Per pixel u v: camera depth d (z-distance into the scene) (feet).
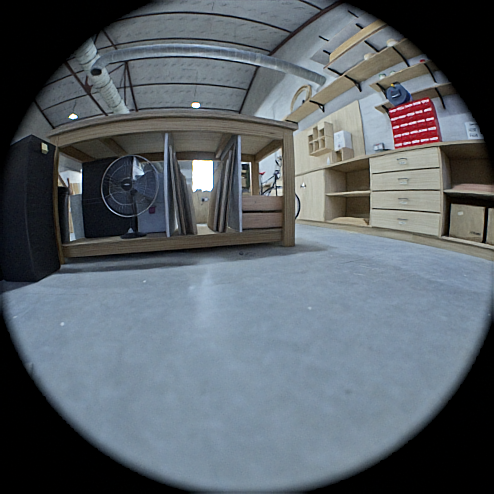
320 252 3.547
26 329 0.699
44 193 1.841
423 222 3.686
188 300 1.708
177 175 3.322
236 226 4.120
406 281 1.805
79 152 3.215
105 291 1.745
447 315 0.947
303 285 2.024
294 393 0.698
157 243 3.358
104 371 0.702
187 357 0.958
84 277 2.090
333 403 0.597
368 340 0.993
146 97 17.287
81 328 1.019
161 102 18.934
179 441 0.423
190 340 1.123
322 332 1.169
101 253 2.988
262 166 18.113
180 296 1.787
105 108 16.313
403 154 3.938
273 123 3.477
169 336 1.144
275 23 7.576
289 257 3.252
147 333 1.145
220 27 8.353
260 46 11.371
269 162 16.446
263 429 0.513
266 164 17.132
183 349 1.027
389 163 4.499
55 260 2.179
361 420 0.459
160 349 0.999
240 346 1.083
